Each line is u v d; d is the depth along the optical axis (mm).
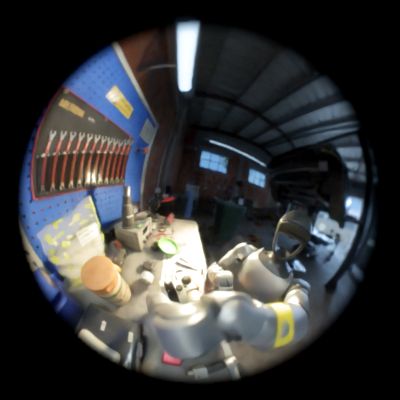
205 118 2670
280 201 1616
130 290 134
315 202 693
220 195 4385
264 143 3538
